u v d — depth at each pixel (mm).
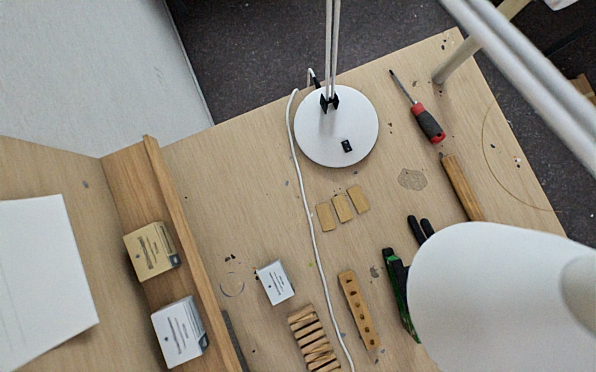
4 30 390
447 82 633
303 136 605
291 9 1632
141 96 757
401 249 594
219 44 1615
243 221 606
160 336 368
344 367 570
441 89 632
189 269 406
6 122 335
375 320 579
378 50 1595
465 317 209
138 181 422
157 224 389
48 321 257
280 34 1616
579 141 126
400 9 1621
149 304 402
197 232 605
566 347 157
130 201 418
